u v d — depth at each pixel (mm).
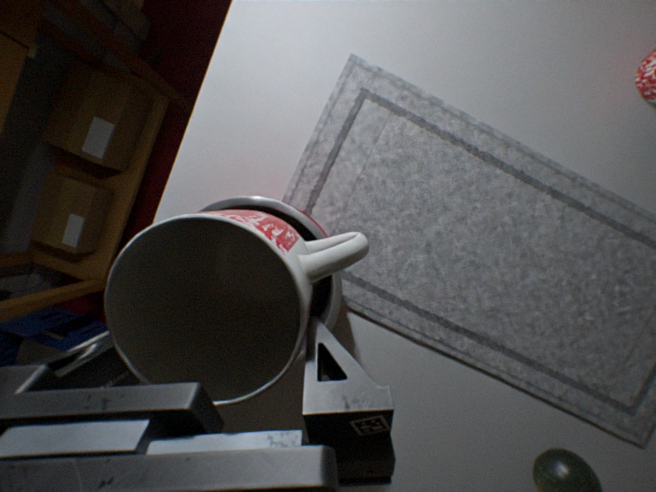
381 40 329
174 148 1173
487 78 333
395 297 342
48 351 1077
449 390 355
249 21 325
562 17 330
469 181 336
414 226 338
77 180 911
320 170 332
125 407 72
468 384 355
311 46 328
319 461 59
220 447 69
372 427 95
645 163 342
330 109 328
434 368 353
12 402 75
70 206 888
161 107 952
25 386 80
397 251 339
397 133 331
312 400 93
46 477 60
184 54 1152
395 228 338
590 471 322
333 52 329
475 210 338
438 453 359
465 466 361
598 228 342
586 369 352
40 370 84
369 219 336
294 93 331
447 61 331
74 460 62
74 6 574
